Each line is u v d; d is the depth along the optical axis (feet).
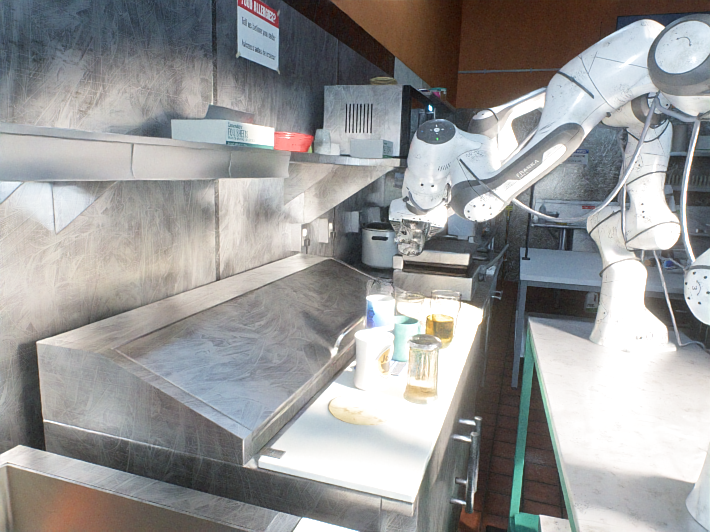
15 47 3.151
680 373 4.202
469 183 3.091
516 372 11.288
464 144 3.198
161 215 4.537
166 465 3.111
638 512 2.436
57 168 2.413
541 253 13.865
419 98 7.540
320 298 5.297
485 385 11.564
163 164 3.096
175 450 3.074
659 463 2.861
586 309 18.039
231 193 5.565
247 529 2.568
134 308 4.323
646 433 3.193
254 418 3.113
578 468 2.786
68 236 3.637
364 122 7.216
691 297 2.187
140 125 4.200
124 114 4.028
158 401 3.049
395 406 3.603
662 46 2.295
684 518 2.403
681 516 2.417
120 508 2.810
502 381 11.836
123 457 3.211
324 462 2.902
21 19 3.171
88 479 2.927
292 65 6.650
